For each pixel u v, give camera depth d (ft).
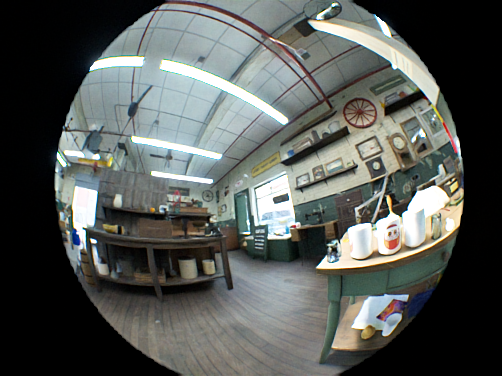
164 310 1.692
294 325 1.642
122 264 2.023
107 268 1.264
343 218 4.542
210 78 3.903
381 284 0.470
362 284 0.627
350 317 0.917
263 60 4.060
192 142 10.538
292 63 4.746
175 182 16.872
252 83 6.093
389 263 0.447
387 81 2.990
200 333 1.242
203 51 3.373
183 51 2.917
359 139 5.597
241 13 1.550
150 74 3.202
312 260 6.452
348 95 5.846
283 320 1.942
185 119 7.737
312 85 6.227
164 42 1.787
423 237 0.263
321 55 3.884
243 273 6.099
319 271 0.923
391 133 3.857
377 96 4.093
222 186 19.671
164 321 1.178
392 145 3.684
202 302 2.854
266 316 2.230
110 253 2.146
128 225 3.537
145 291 2.250
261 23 2.263
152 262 2.651
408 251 0.359
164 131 8.112
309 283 3.813
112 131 4.926
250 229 12.733
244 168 15.022
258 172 12.733
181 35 1.896
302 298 2.880
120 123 4.907
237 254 11.180
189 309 2.234
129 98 3.695
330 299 0.781
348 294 0.690
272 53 3.672
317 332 1.147
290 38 2.767
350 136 6.063
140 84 3.374
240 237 14.051
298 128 9.377
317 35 2.596
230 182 17.550
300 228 6.607
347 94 5.894
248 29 2.595
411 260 0.277
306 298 2.816
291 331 1.431
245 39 3.187
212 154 9.676
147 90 3.729
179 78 4.468
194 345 0.729
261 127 10.289
